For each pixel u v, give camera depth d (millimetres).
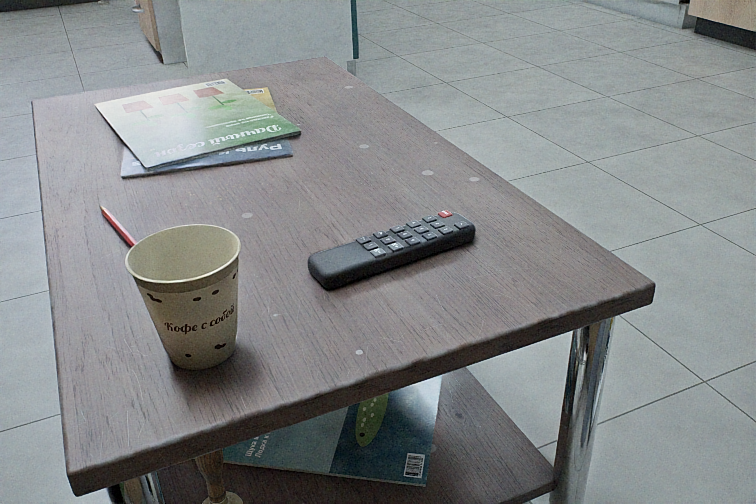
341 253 658
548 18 3369
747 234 1587
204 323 519
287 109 1052
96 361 561
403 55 2894
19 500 1005
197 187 830
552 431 1091
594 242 697
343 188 817
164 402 518
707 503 969
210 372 545
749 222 1633
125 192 823
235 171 866
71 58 2991
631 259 1510
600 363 682
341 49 2507
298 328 590
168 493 786
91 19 3613
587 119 2221
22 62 2958
